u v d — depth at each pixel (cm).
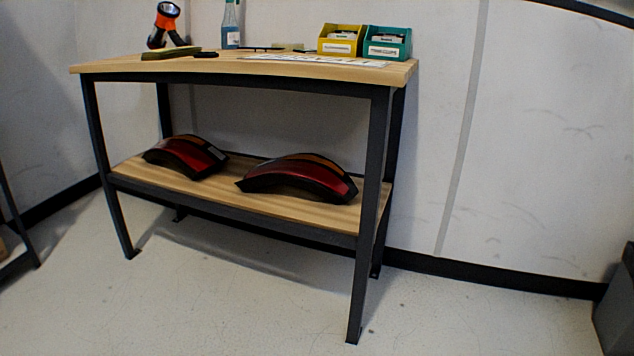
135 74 87.8
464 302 120.8
